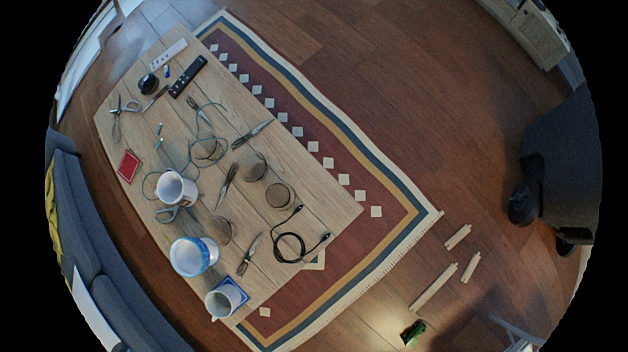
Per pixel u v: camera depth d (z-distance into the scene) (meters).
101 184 1.206
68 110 1.289
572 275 1.088
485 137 1.223
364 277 1.133
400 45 1.292
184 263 0.668
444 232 1.164
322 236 0.761
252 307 0.733
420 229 1.158
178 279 1.141
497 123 1.234
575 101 0.680
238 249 0.757
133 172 0.780
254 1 1.344
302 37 1.300
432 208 1.170
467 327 1.092
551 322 1.041
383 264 1.140
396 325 1.107
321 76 1.267
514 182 1.191
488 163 1.205
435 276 1.137
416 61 1.279
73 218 0.777
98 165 1.221
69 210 0.775
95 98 1.286
